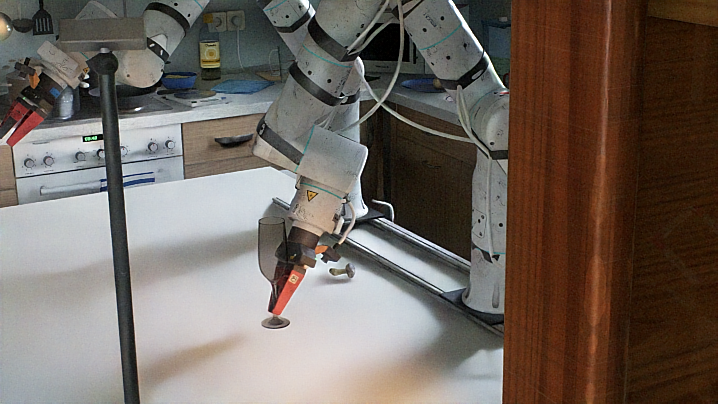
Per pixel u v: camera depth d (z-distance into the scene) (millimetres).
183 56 4683
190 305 2391
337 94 2161
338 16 2085
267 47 4849
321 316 2323
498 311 2251
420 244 2688
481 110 2195
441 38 2164
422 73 4645
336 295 2433
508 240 481
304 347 2177
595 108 418
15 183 3909
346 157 2188
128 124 4002
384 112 4532
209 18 4562
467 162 4048
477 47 2201
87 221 2958
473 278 2289
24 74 2564
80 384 2039
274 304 2270
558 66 434
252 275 2557
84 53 2590
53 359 2143
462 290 2377
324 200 2269
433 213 4310
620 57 412
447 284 2485
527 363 482
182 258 2673
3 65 4353
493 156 2158
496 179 2194
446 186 4198
